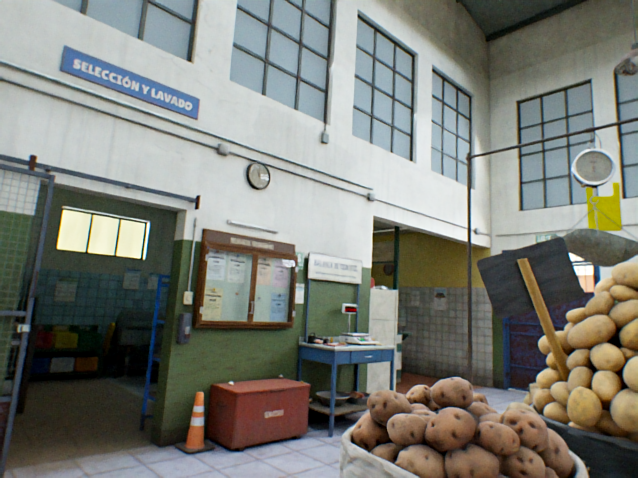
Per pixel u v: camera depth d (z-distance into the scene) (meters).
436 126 7.593
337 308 5.386
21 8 3.364
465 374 8.317
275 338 4.702
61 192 6.989
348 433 0.821
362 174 5.956
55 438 3.836
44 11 3.472
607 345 1.089
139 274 7.692
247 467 3.424
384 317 6.036
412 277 9.563
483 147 8.546
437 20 7.773
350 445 0.743
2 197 3.166
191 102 4.269
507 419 0.700
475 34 8.775
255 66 4.992
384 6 6.691
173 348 3.923
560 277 1.269
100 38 3.748
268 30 5.149
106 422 4.404
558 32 8.121
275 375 4.656
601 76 7.454
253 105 4.798
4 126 3.216
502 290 1.319
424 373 8.955
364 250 5.836
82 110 3.593
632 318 1.102
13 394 3.038
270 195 4.841
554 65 8.072
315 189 5.322
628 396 0.968
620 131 7.172
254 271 4.494
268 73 5.114
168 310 4.074
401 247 9.916
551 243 1.297
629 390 0.992
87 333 6.987
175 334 3.949
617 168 7.047
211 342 4.184
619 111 7.232
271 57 5.168
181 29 4.393
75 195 7.124
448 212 7.411
